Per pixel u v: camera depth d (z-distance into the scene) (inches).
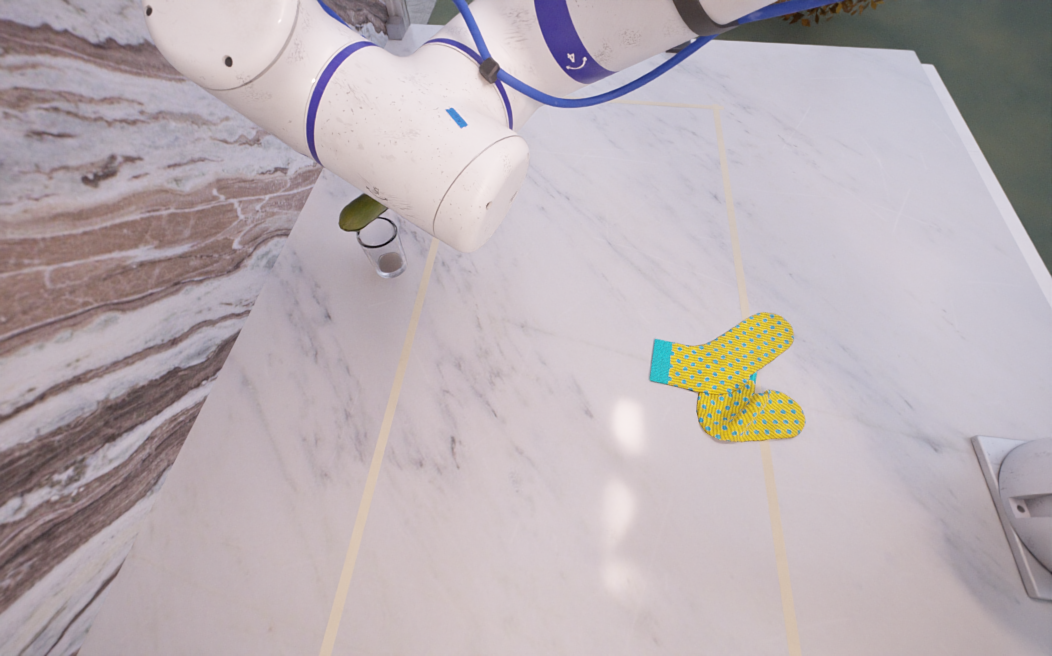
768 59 41.06
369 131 11.55
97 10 17.64
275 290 29.14
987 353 26.06
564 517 22.06
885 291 28.30
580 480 22.92
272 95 11.40
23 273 16.15
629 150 35.25
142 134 20.02
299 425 24.61
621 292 28.61
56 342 17.47
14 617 17.06
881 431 23.90
